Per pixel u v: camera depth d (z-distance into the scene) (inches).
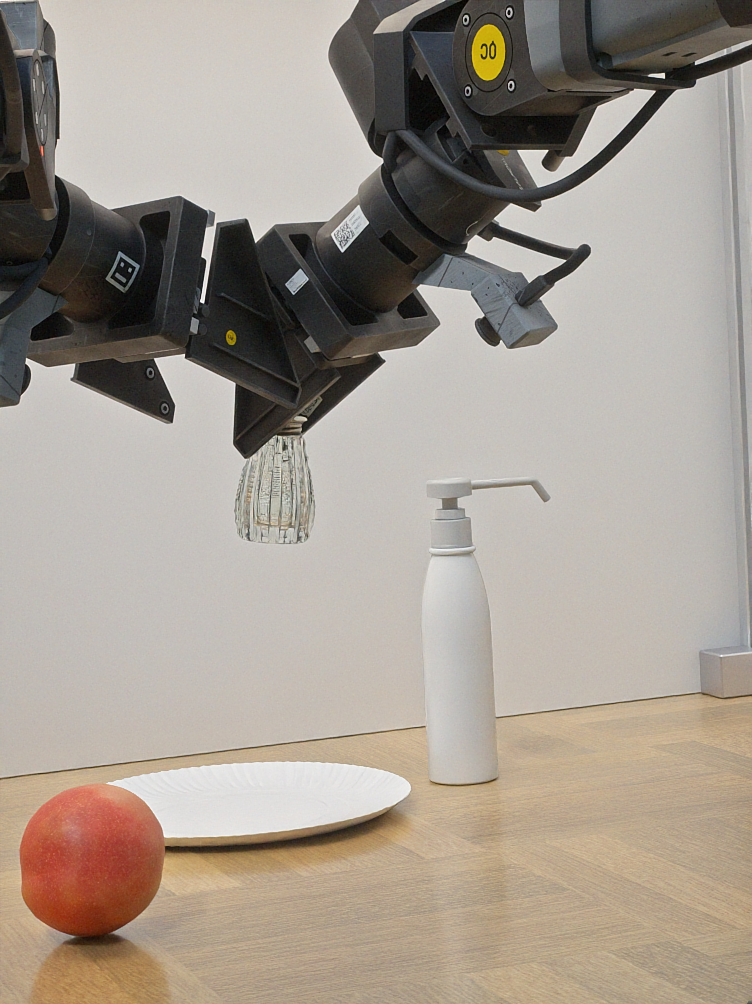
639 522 73.06
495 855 53.40
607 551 72.70
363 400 69.42
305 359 46.79
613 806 57.98
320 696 69.41
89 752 66.88
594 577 72.58
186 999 43.20
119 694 67.12
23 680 66.06
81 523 66.44
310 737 69.37
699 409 73.63
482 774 61.63
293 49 68.02
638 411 72.83
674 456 73.39
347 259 45.66
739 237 72.65
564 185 42.78
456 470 70.65
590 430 72.25
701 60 72.99
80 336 44.32
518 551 71.56
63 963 46.14
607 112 71.88
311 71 68.26
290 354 45.76
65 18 65.49
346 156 68.81
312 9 68.17
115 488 66.75
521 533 71.57
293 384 45.93
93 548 66.61
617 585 72.89
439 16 46.21
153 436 67.08
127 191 66.42
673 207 72.91
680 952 44.58
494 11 42.71
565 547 72.15
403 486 70.04
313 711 69.36
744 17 37.24
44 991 44.23
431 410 70.24
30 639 66.07
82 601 66.57
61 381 66.00
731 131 72.84
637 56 39.72
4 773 66.00
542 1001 41.88
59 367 65.96
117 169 66.27
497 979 43.42
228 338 44.69
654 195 72.64
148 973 45.09
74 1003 43.33
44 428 65.89
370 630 69.89
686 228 73.11
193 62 66.93
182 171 66.98
